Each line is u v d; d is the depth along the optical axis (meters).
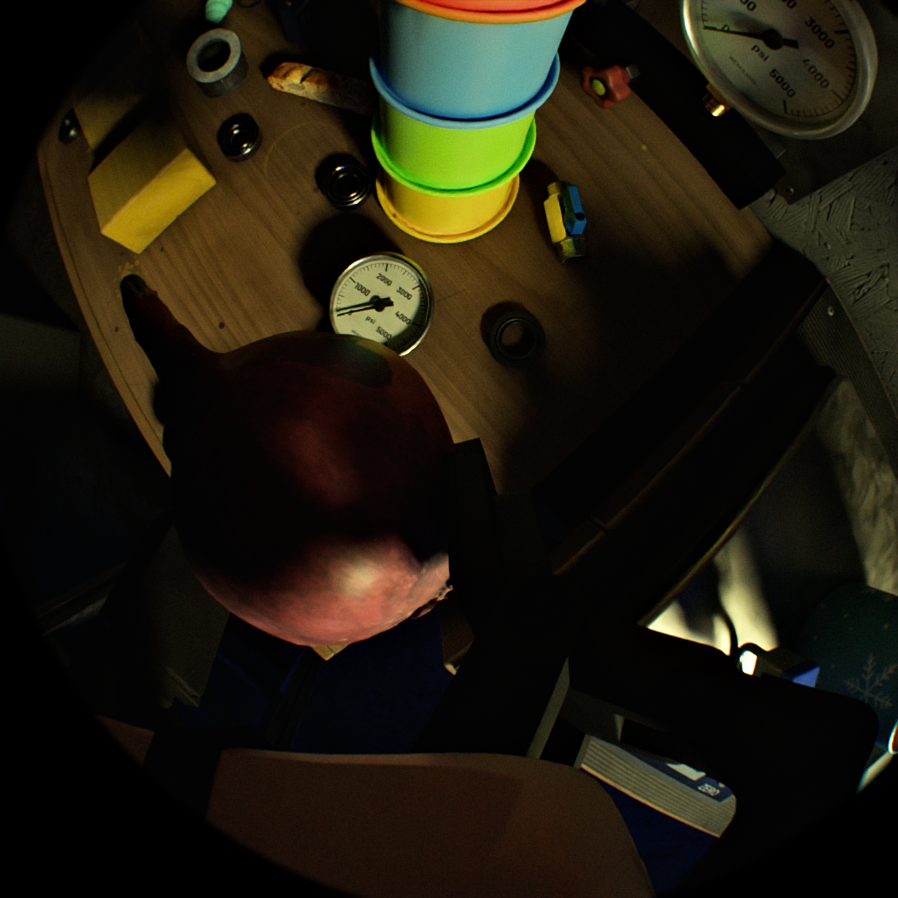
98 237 0.281
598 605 0.292
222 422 0.074
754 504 0.258
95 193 0.227
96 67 0.221
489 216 0.323
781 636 0.259
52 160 0.266
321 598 0.073
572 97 0.349
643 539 0.298
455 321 0.326
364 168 0.309
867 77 0.123
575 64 0.351
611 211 0.348
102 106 0.236
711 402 0.332
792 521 0.261
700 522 0.282
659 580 0.266
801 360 0.325
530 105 0.193
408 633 1.169
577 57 0.352
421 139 0.209
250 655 1.089
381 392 0.086
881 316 0.311
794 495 0.262
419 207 0.285
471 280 0.329
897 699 0.149
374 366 0.090
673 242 0.354
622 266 0.347
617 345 0.343
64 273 1.027
